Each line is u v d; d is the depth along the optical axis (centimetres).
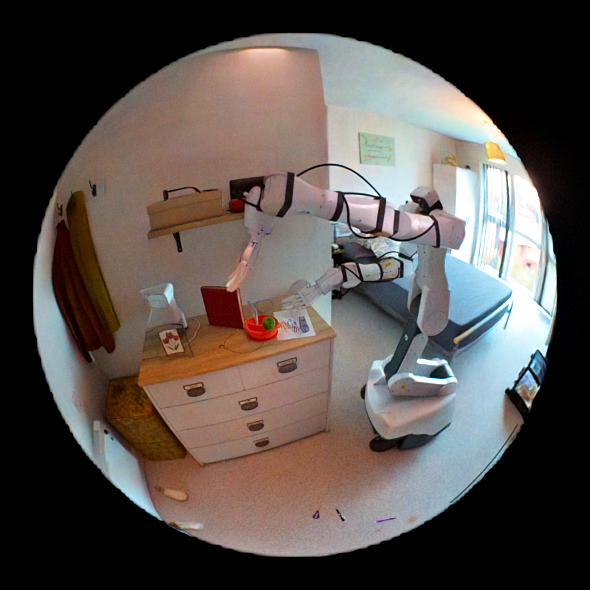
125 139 78.3
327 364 120.6
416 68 78.3
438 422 120.8
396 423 113.6
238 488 114.0
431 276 95.0
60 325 80.5
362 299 305.9
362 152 281.4
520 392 123.6
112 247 99.7
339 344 234.9
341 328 257.0
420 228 66.4
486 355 190.3
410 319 116.0
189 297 127.7
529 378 127.5
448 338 170.1
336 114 248.5
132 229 101.1
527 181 190.5
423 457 120.0
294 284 111.8
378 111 249.2
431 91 121.4
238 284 69.6
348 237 330.7
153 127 82.4
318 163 121.8
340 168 283.9
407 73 98.0
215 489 111.4
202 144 97.1
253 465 130.5
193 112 87.0
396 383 119.6
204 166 102.6
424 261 95.2
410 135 292.8
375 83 143.0
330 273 109.8
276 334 113.5
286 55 83.1
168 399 95.6
